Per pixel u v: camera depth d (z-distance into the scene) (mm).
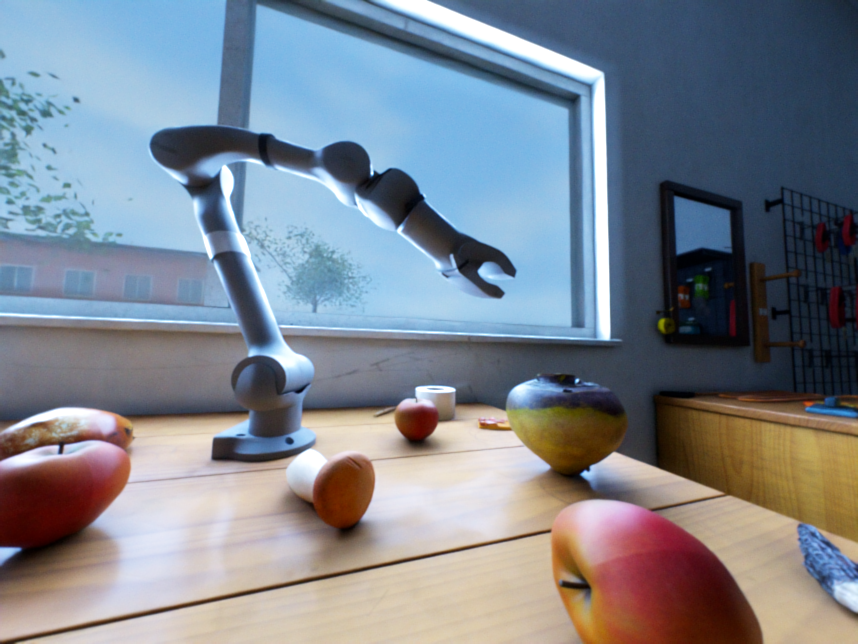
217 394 564
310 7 739
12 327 482
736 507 230
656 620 86
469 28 816
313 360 621
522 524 202
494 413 578
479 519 207
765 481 670
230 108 645
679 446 844
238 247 358
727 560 169
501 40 846
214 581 147
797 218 1243
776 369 1132
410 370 684
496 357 757
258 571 154
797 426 626
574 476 283
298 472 224
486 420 474
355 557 166
